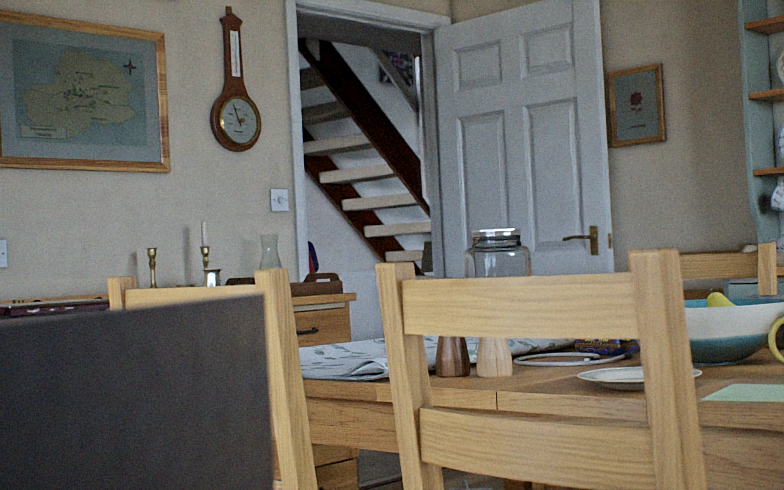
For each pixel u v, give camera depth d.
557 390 1.487
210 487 0.558
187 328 0.542
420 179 7.569
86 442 0.441
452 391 1.574
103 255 3.598
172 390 0.521
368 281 8.255
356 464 3.780
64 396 0.426
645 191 4.300
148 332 0.500
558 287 1.018
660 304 0.946
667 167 4.230
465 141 4.768
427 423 1.188
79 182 3.547
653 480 0.980
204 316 0.563
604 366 1.764
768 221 3.826
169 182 3.805
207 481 0.555
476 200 4.730
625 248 4.369
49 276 3.452
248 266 4.043
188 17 3.902
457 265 4.816
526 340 1.985
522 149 4.536
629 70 4.317
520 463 1.072
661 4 4.233
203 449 0.552
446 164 4.849
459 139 4.799
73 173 3.533
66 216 3.507
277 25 4.210
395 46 7.231
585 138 4.304
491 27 4.642
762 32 3.851
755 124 3.790
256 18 4.135
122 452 0.470
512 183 4.579
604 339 1.951
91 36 3.594
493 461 1.100
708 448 1.369
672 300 0.950
